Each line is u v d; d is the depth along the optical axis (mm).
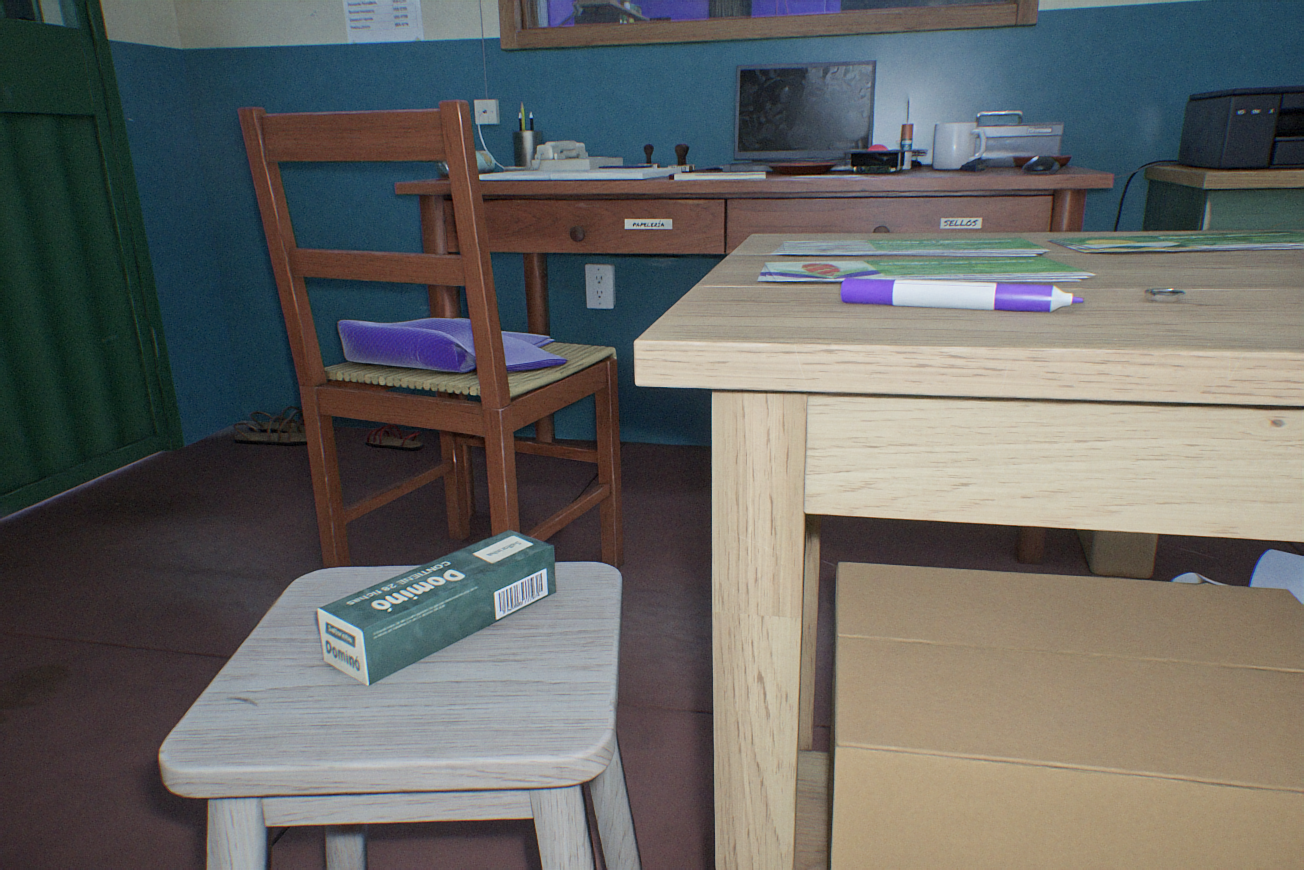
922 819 671
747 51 2355
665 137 2461
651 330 500
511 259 2656
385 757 615
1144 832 643
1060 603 854
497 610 781
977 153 2089
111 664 1617
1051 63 2213
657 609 1760
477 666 719
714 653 559
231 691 694
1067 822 651
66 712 1484
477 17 2484
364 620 697
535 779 616
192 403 2802
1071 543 2010
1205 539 2019
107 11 2450
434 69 2548
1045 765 644
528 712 660
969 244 826
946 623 822
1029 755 648
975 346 447
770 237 955
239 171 2768
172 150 2679
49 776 1336
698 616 1731
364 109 2626
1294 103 1803
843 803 679
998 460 499
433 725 648
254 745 631
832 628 1680
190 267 2767
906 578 907
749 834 593
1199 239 818
